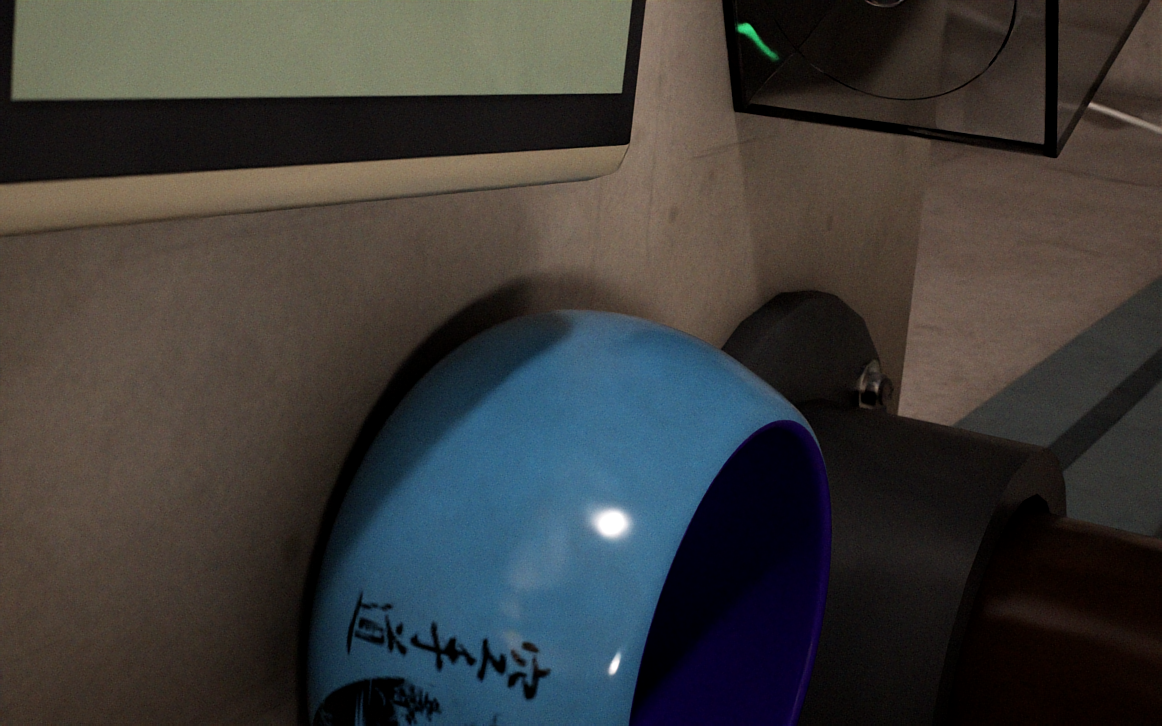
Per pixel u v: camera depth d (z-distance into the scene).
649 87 0.392
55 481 0.256
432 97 0.231
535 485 0.288
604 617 0.281
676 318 0.426
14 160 0.172
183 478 0.280
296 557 0.310
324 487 0.314
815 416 0.475
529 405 0.297
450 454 0.294
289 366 0.298
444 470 0.293
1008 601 0.435
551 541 0.284
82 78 0.177
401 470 0.296
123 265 0.260
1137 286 1.686
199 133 0.194
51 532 0.257
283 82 0.204
